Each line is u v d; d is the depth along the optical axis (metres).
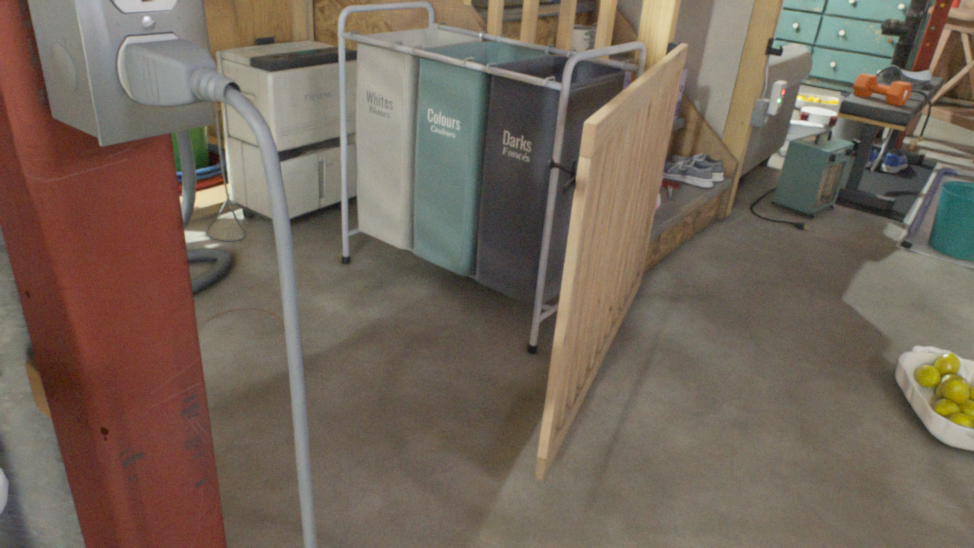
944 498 1.554
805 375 1.944
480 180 1.921
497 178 1.844
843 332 2.173
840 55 5.450
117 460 0.443
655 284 2.360
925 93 3.363
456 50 2.000
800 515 1.474
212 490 0.518
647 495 1.490
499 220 1.887
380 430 1.605
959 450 1.707
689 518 1.442
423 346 1.921
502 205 1.864
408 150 2.024
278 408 1.645
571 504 1.450
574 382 1.493
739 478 1.559
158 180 0.402
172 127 0.341
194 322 0.456
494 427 1.646
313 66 2.313
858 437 1.721
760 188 3.326
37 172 0.352
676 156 2.855
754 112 2.737
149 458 0.462
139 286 0.414
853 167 3.196
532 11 2.090
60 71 0.320
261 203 2.433
